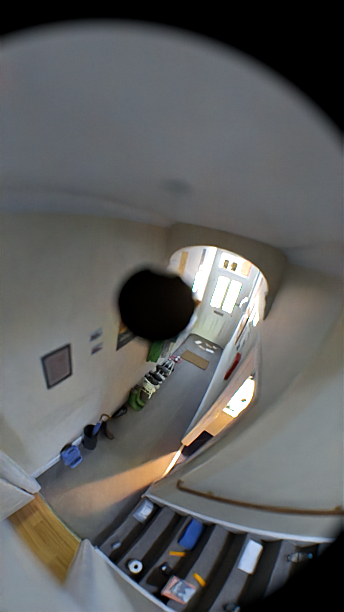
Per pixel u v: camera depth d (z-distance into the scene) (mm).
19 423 1211
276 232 514
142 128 144
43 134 163
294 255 741
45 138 175
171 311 466
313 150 54
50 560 972
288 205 216
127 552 948
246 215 463
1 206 558
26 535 1172
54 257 880
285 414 455
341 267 263
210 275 4183
